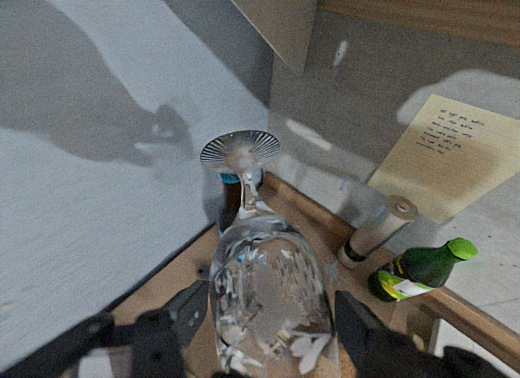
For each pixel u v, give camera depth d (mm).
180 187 369
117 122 231
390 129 307
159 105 258
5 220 200
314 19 294
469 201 287
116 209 291
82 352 60
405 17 217
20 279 241
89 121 210
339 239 502
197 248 466
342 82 316
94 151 229
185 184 375
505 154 236
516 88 206
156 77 237
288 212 548
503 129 226
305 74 350
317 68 330
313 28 302
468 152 258
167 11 211
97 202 263
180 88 267
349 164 390
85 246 284
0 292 232
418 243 383
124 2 182
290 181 545
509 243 284
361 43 272
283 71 376
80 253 284
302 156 463
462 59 220
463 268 349
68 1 158
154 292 401
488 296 348
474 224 301
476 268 335
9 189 190
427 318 397
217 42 272
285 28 244
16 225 210
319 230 516
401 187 343
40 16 152
